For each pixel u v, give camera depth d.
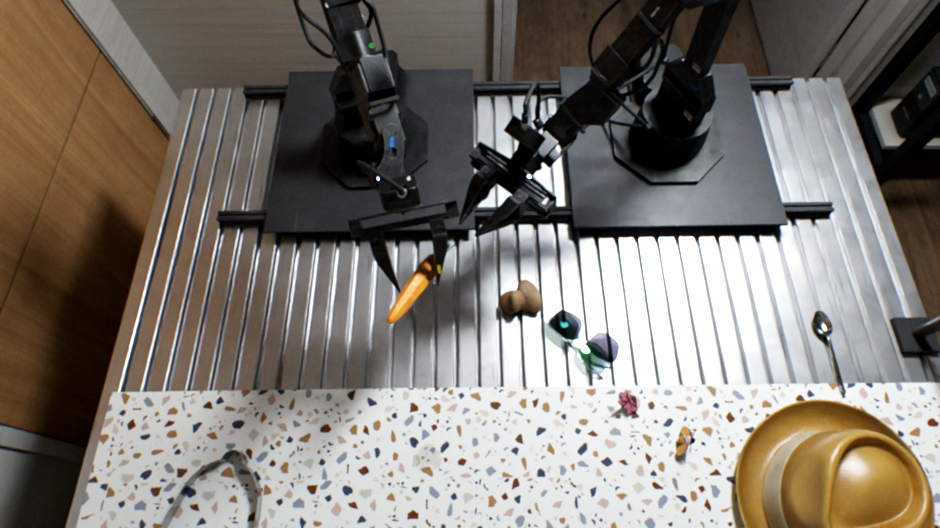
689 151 1.067
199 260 1.066
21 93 1.258
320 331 1.004
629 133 1.132
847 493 0.785
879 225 1.077
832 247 1.059
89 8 1.474
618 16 2.306
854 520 0.776
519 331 1.011
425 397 0.950
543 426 0.928
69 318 1.402
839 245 1.074
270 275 1.052
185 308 1.037
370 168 0.699
